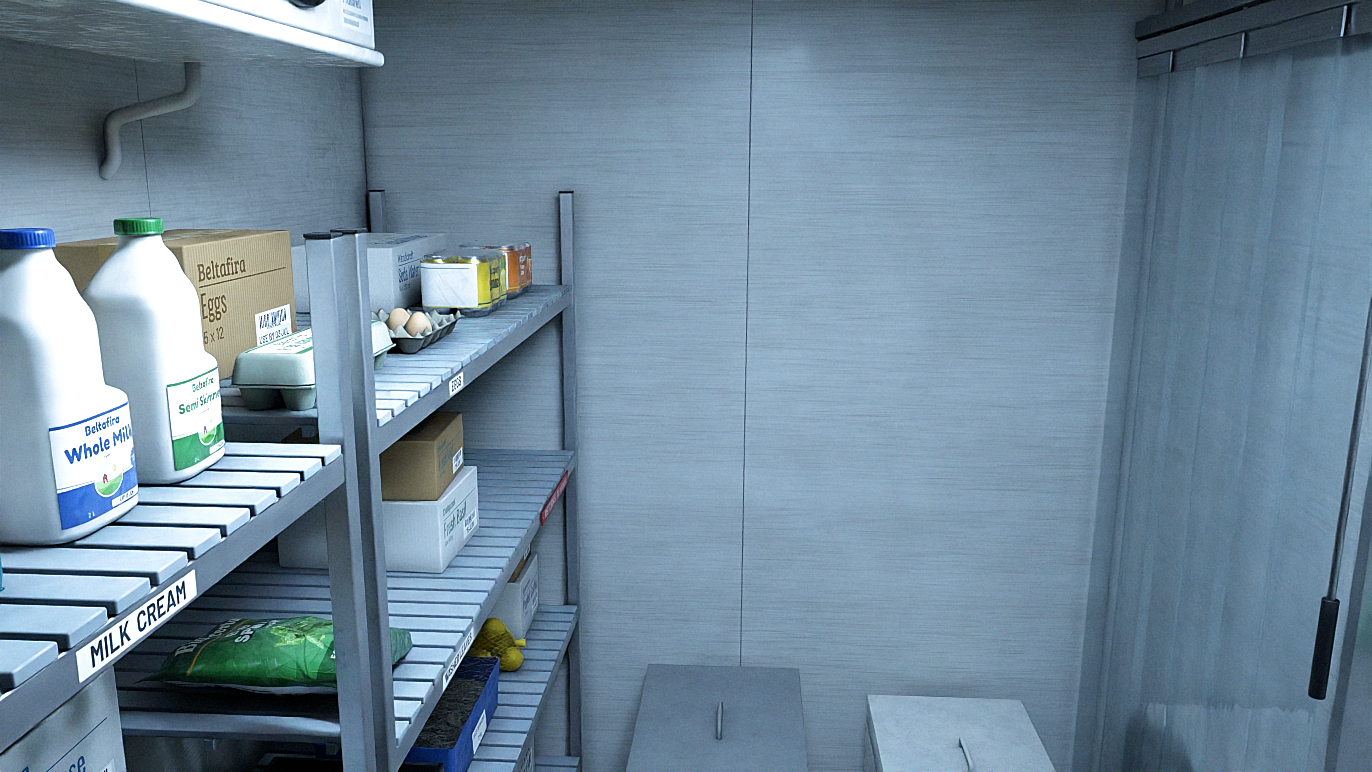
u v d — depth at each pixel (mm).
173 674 1387
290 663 1392
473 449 2690
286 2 1265
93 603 741
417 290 2243
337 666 1211
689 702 2617
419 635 1642
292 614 1714
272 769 1827
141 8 964
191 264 1376
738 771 2324
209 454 1044
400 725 1382
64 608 725
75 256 1368
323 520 1881
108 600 740
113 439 886
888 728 2634
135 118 1544
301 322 1980
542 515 2258
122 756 1199
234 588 1816
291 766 1846
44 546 850
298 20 1299
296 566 1905
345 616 1197
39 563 805
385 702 1299
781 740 2449
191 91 1526
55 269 843
